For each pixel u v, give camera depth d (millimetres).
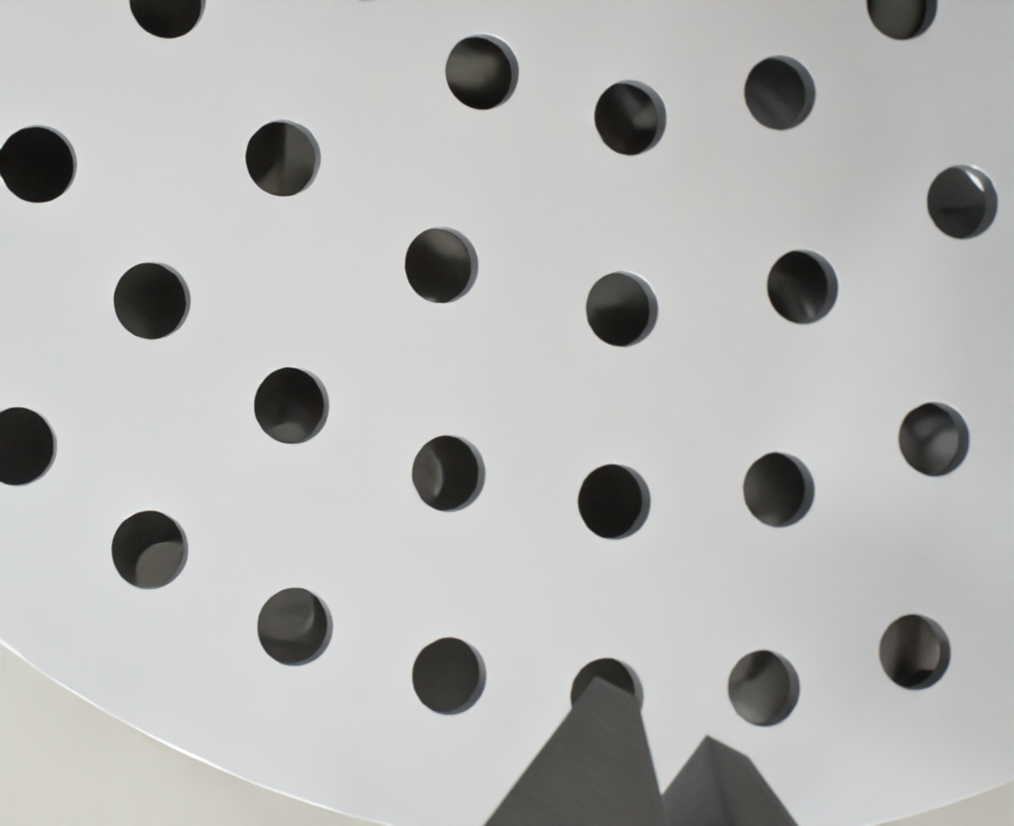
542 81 199
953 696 203
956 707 203
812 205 203
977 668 204
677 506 200
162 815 222
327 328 195
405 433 196
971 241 205
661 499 200
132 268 223
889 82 204
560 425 198
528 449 198
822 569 202
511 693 197
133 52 193
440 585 196
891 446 203
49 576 191
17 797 219
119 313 222
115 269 192
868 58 204
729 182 201
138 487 192
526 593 197
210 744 192
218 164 194
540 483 198
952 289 204
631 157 200
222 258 194
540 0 199
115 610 192
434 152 197
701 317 201
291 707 194
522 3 199
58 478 191
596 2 200
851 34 204
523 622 197
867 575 202
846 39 204
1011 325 205
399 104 197
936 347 204
